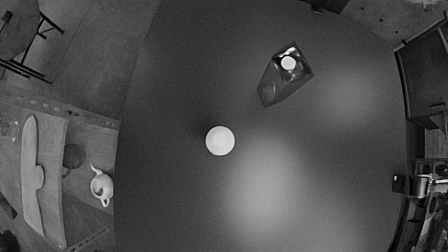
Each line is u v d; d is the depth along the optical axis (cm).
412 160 128.1
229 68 53.8
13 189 25.6
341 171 51.9
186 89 52.5
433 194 90.4
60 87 125.2
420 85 107.3
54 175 28.2
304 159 51.8
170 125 51.1
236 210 49.3
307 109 53.5
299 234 49.1
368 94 55.8
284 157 51.6
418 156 135.6
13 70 89.1
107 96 126.7
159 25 54.8
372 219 50.4
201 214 48.7
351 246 48.9
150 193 48.6
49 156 28.6
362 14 74.3
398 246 110.3
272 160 51.3
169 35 54.4
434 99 87.9
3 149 26.5
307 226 49.5
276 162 51.3
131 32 134.2
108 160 67.8
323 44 56.9
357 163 52.5
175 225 47.9
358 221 50.2
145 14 137.0
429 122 109.9
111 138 68.9
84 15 136.0
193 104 52.1
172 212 48.3
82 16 135.8
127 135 50.1
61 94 124.5
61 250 25.6
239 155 51.1
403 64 131.6
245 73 53.8
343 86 55.3
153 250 46.4
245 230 48.7
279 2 58.4
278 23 56.9
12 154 27.0
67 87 125.6
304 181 51.0
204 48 54.3
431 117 96.6
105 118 47.6
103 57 130.4
